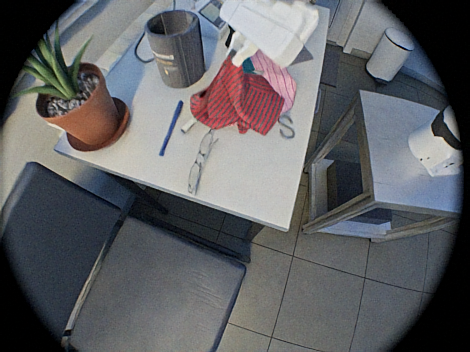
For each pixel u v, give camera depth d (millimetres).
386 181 519
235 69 376
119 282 573
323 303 946
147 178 403
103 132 407
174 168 410
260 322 923
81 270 482
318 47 548
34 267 361
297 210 1124
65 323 452
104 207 511
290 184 394
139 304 551
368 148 560
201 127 446
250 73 499
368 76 1517
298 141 429
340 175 928
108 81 509
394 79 1514
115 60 616
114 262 595
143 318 537
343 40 1604
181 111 464
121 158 421
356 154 1250
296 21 259
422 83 1515
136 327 528
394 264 1000
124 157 421
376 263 1007
